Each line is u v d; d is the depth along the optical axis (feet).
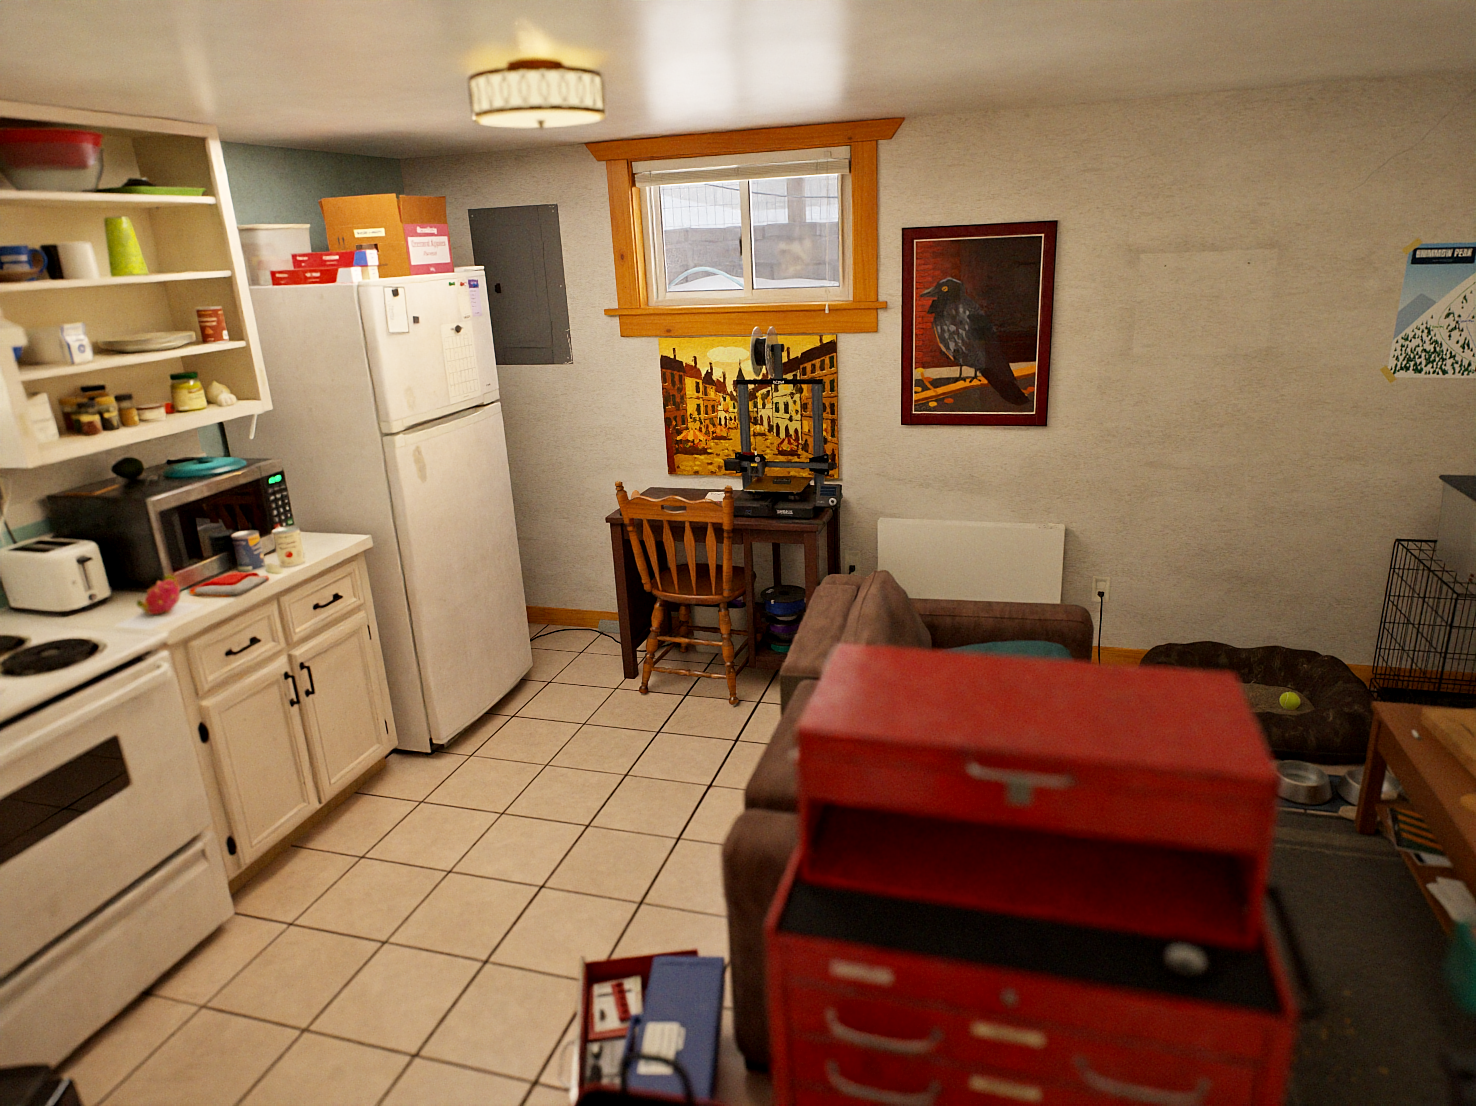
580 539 15.190
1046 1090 4.302
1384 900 8.586
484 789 11.089
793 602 12.835
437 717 11.564
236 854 9.185
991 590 13.215
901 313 12.603
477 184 13.840
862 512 13.709
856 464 13.515
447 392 11.283
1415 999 7.507
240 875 9.556
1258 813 4.058
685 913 8.886
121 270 9.084
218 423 11.155
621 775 11.240
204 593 8.931
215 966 8.508
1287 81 10.352
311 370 10.516
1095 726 4.473
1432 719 8.617
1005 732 4.459
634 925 8.763
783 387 13.402
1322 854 9.240
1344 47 8.326
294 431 10.837
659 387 14.007
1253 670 12.209
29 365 8.673
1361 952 8.005
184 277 9.439
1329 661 11.822
